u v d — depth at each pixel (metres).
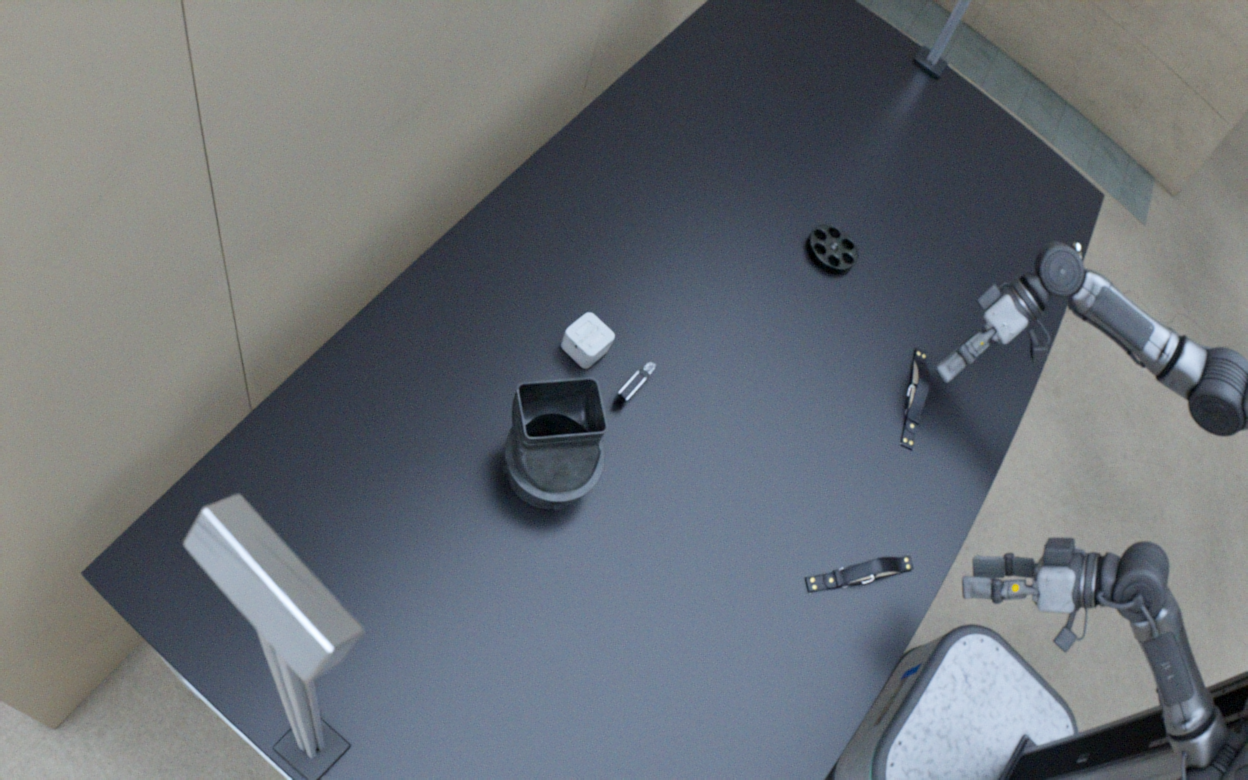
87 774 1.724
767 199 1.363
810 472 1.177
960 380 1.236
